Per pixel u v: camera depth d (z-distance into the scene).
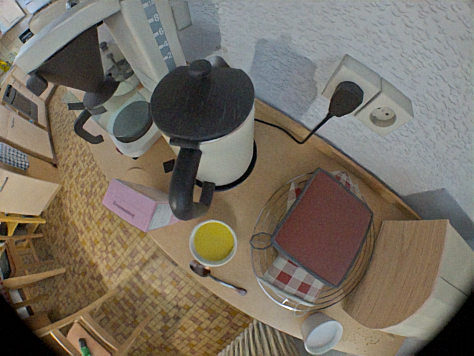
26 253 0.531
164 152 0.342
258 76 0.337
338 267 0.190
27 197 0.645
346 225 0.228
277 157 0.342
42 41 0.073
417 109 0.139
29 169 0.695
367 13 0.114
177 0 0.271
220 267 0.235
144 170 0.320
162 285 0.775
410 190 0.230
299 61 0.239
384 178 0.277
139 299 0.689
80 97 0.433
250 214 0.285
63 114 1.476
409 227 0.175
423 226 0.145
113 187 0.168
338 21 0.147
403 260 0.142
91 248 0.823
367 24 0.124
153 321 0.609
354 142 0.282
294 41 0.215
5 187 0.434
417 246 0.134
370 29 0.126
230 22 0.258
